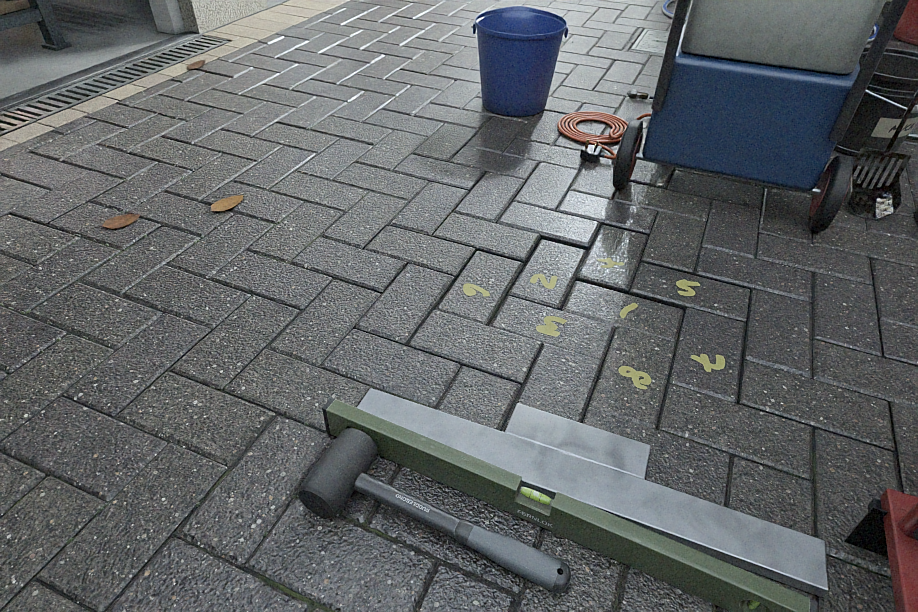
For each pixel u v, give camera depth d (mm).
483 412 873
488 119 1655
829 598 685
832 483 796
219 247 1171
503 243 1199
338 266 1130
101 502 755
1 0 1870
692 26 1137
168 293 1060
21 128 1535
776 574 689
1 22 1808
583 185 1385
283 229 1221
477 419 863
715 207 1322
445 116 1658
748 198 1352
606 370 945
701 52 1154
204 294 1060
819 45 1075
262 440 828
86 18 2224
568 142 1554
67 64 1874
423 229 1233
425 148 1509
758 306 1067
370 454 766
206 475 784
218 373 920
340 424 808
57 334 979
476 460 747
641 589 685
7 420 847
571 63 2004
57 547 711
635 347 986
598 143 1529
